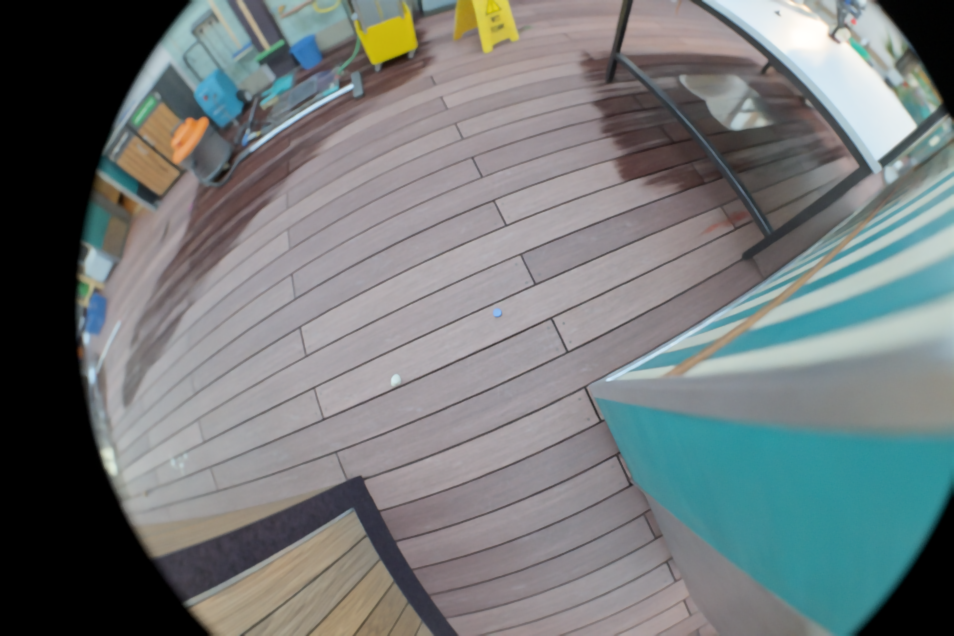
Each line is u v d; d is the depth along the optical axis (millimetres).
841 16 436
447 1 1577
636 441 580
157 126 804
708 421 272
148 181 1033
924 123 210
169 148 1035
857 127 444
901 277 141
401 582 732
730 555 291
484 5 1226
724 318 707
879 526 70
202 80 985
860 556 79
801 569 144
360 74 1437
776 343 263
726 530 290
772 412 171
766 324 372
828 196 641
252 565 305
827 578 108
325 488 796
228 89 1194
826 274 381
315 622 337
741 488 237
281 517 476
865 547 77
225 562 247
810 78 481
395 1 1170
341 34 1589
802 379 139
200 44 758
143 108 587
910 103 1270
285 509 512
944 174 192
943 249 95
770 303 446
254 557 325
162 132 881
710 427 272
